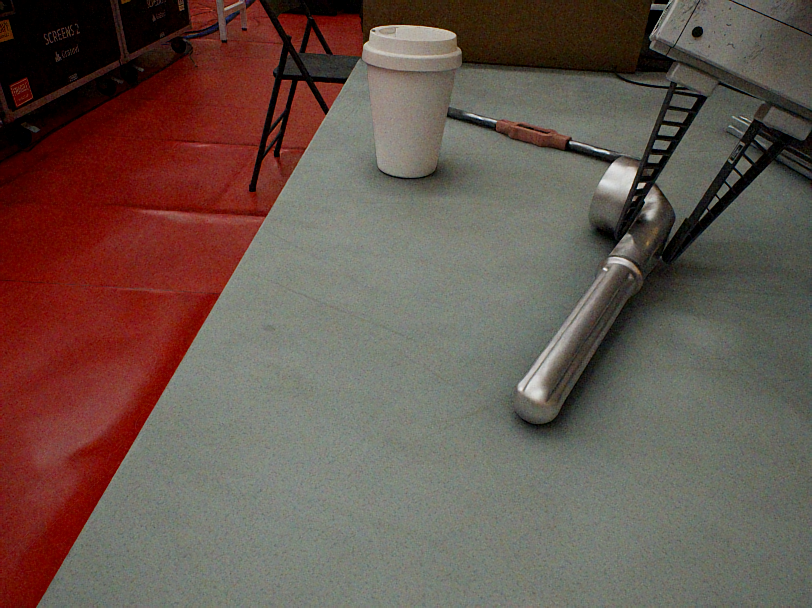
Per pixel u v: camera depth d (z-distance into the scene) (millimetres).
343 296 405
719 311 414
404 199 544
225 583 232
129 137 2774
